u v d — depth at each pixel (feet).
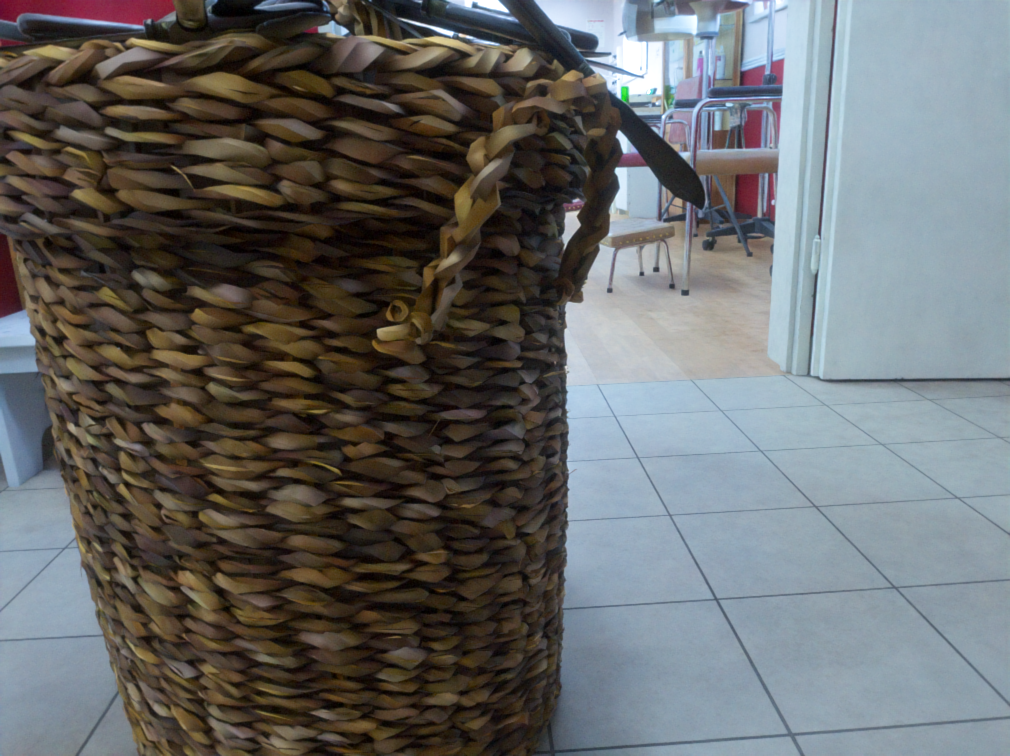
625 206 17.840
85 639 2.564
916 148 4.554
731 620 2.539
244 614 1.460
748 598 2.660
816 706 2.131
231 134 1.138
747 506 3.342
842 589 2.689
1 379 3.744
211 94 1.121
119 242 1.303
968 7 4.313
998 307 4.773
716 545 3.025
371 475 1.428
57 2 4.371
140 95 1.118
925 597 2.619
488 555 1.631
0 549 3.204
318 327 1.335
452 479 1.522
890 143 4.559
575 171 1.538
